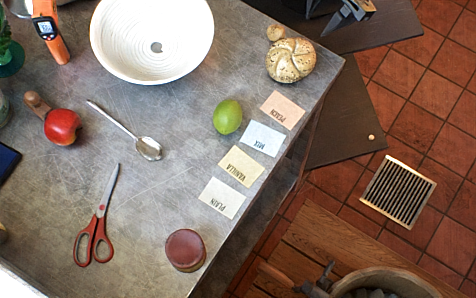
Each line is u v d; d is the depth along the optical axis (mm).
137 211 1216
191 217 1212
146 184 1234
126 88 1301
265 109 1284
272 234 2115
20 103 1290
